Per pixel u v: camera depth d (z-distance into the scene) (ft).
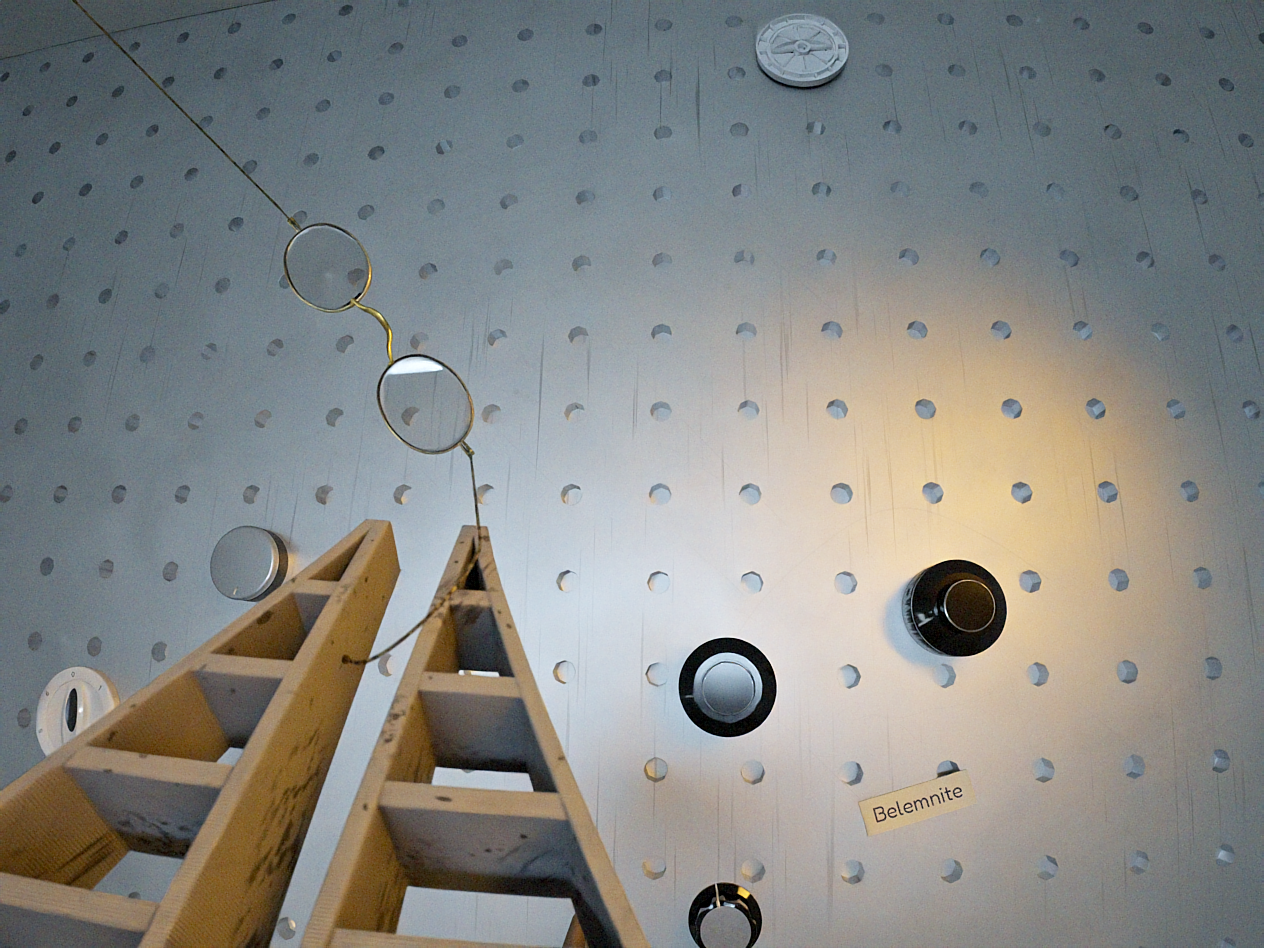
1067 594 1.217
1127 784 1.125
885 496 1.295
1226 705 1.136
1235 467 1.236
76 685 1.335
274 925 0.246
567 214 1.512
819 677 1.228
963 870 1.123
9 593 1.430
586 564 1.320
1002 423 1.305
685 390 1.385
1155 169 1.405
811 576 1.273
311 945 0.185
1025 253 1.386
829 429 1.337
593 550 1.325
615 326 1.434
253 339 1.517
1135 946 1.057
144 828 0.250
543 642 1.292
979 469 1.289
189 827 0.246
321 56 1.713
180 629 1.368
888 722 1.197
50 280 1.633
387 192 1.577
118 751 0.234
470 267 1.503
